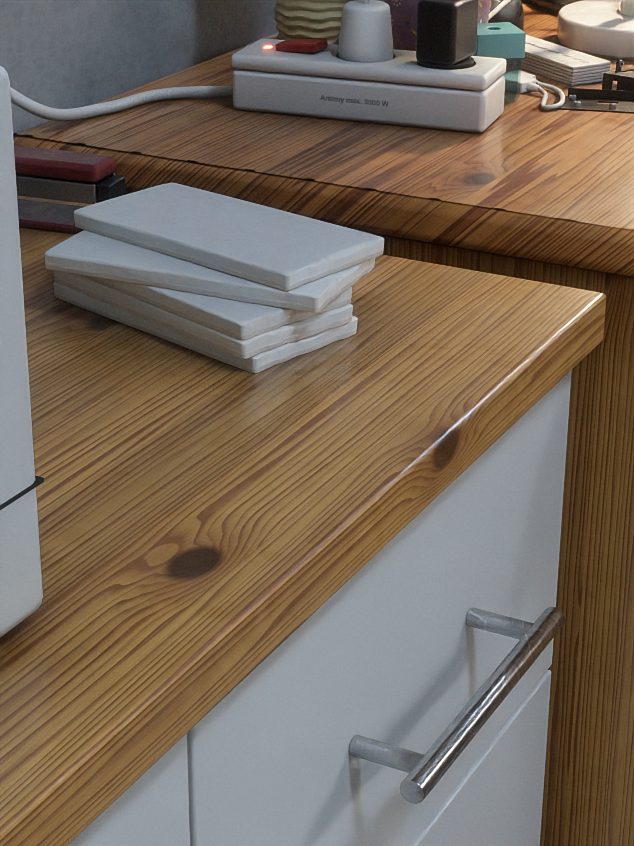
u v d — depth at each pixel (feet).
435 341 2.932
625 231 3.254
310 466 2.504
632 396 3.419
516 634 2.943
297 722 2.461
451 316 3.036
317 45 3.948
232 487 2.443
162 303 2.891
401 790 2.556
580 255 3.292
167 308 2.886
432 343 2.924
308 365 2.837
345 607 2.530
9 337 1.930
